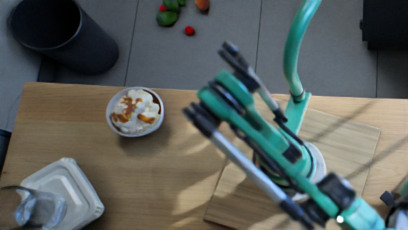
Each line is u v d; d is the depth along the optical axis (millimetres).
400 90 1953
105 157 945
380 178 941
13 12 1697
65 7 1810
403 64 1984
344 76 1966
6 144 969
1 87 1690
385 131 967
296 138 719
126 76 1951
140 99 899
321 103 982
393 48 1977
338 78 1963
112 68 1959
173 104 977
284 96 985
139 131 905
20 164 939
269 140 645
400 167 947
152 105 908
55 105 972
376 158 952
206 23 2021
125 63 1966
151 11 2031
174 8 1973
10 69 1728
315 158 893
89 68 1882
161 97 980
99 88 983
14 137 953
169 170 940
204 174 938
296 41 695
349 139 951
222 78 527
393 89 1953
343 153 943
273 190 483
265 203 914
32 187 879
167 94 982
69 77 1945
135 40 1994
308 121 960
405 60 1989
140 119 896
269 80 1956
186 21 2022
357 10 2049
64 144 951
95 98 977
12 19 1694
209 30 2013
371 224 506
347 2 2059
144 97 904
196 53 1983
